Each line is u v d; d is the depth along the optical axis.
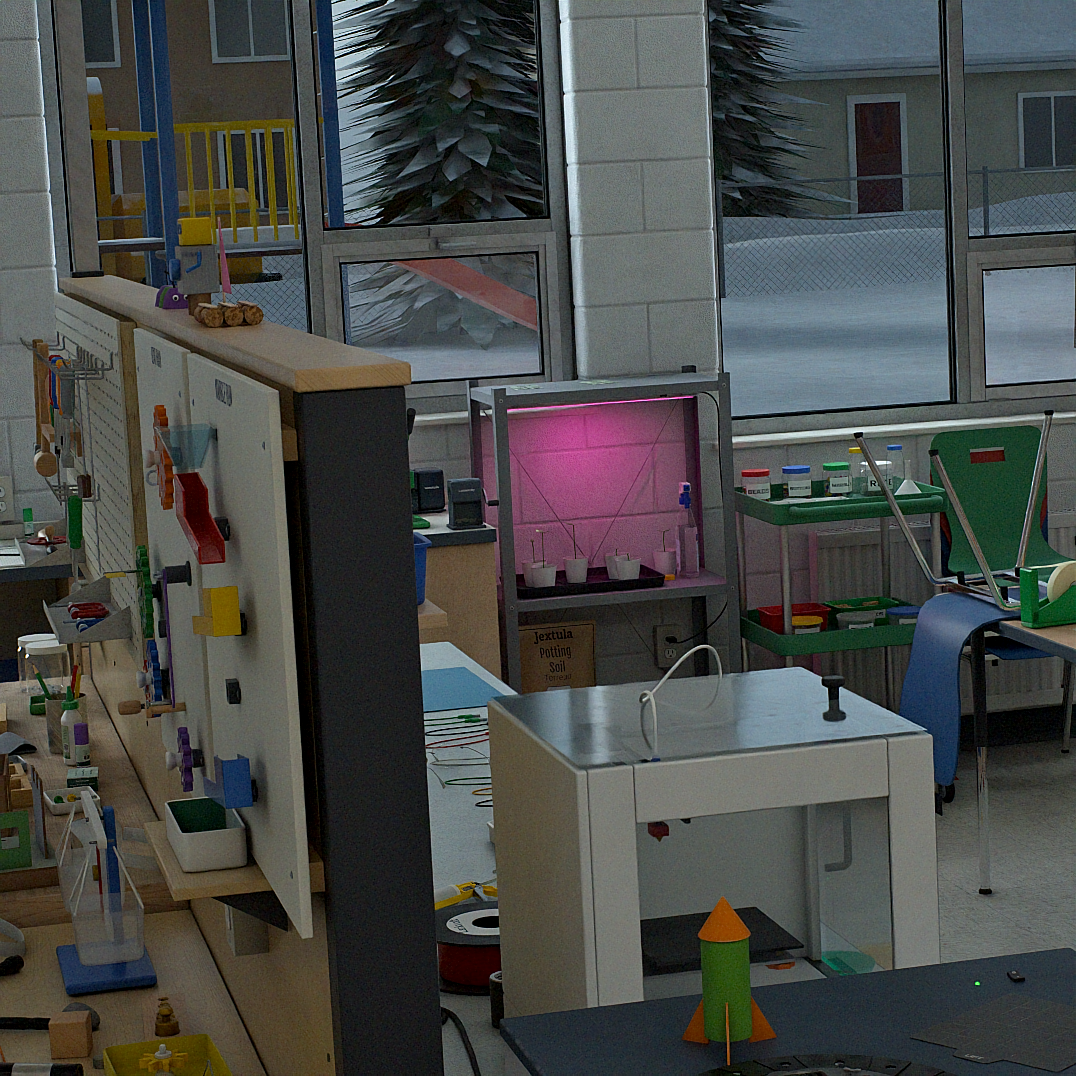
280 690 2.631
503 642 7.662
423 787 2.618
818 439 7.798
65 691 5.555
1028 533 6.458
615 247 7.603
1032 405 8.105
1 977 3.686
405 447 2.573
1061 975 2.606
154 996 3.490
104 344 4.318
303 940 2.838
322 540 2.565
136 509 4.122
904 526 6.384
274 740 2.705
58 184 7.342
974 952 6.011
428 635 6.993
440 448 7.552
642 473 7.702
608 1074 2.388
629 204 7.598
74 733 4.755
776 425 7.918
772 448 7.787
